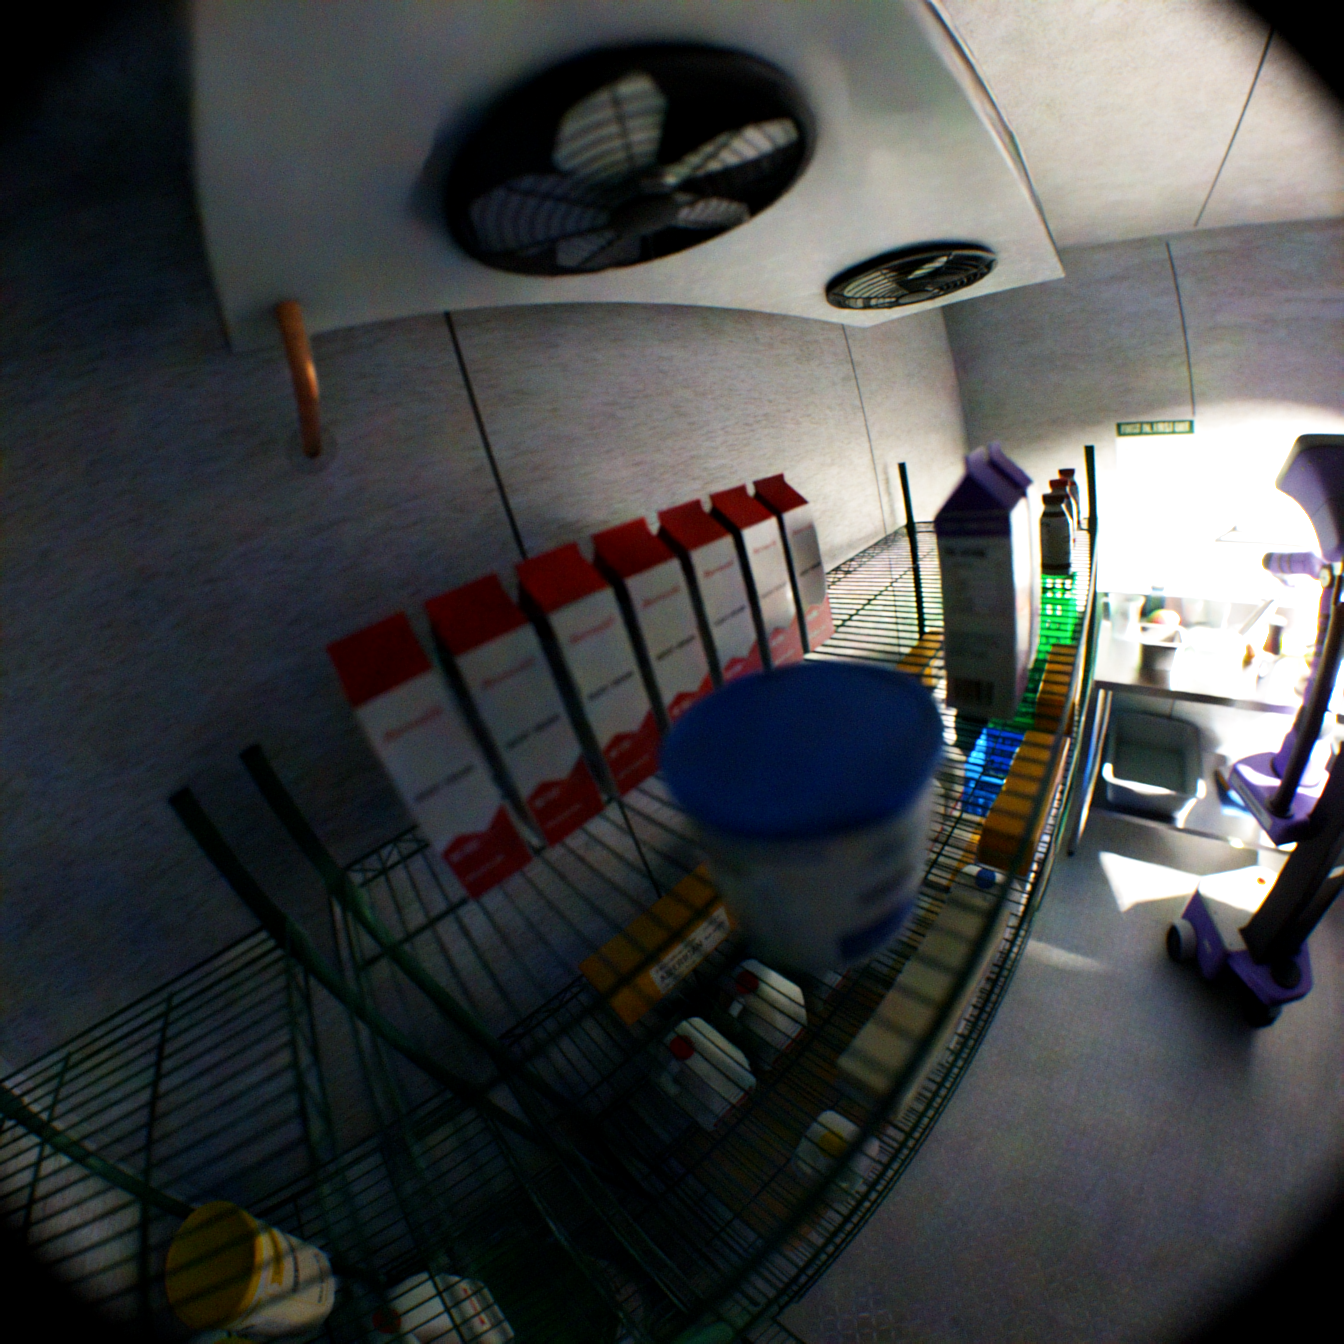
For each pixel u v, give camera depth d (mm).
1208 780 1183
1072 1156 632
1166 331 934
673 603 476
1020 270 566
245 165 122
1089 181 590
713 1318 549
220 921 373
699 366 736
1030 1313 330
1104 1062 808
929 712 222
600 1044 763
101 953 273
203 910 361
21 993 191
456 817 355
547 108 173
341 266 256
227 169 118
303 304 278
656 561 463
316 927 449
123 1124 236
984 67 324
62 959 238
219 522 359
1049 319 1221
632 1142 869
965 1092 935
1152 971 953
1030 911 558
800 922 217
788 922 220
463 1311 92
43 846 242
